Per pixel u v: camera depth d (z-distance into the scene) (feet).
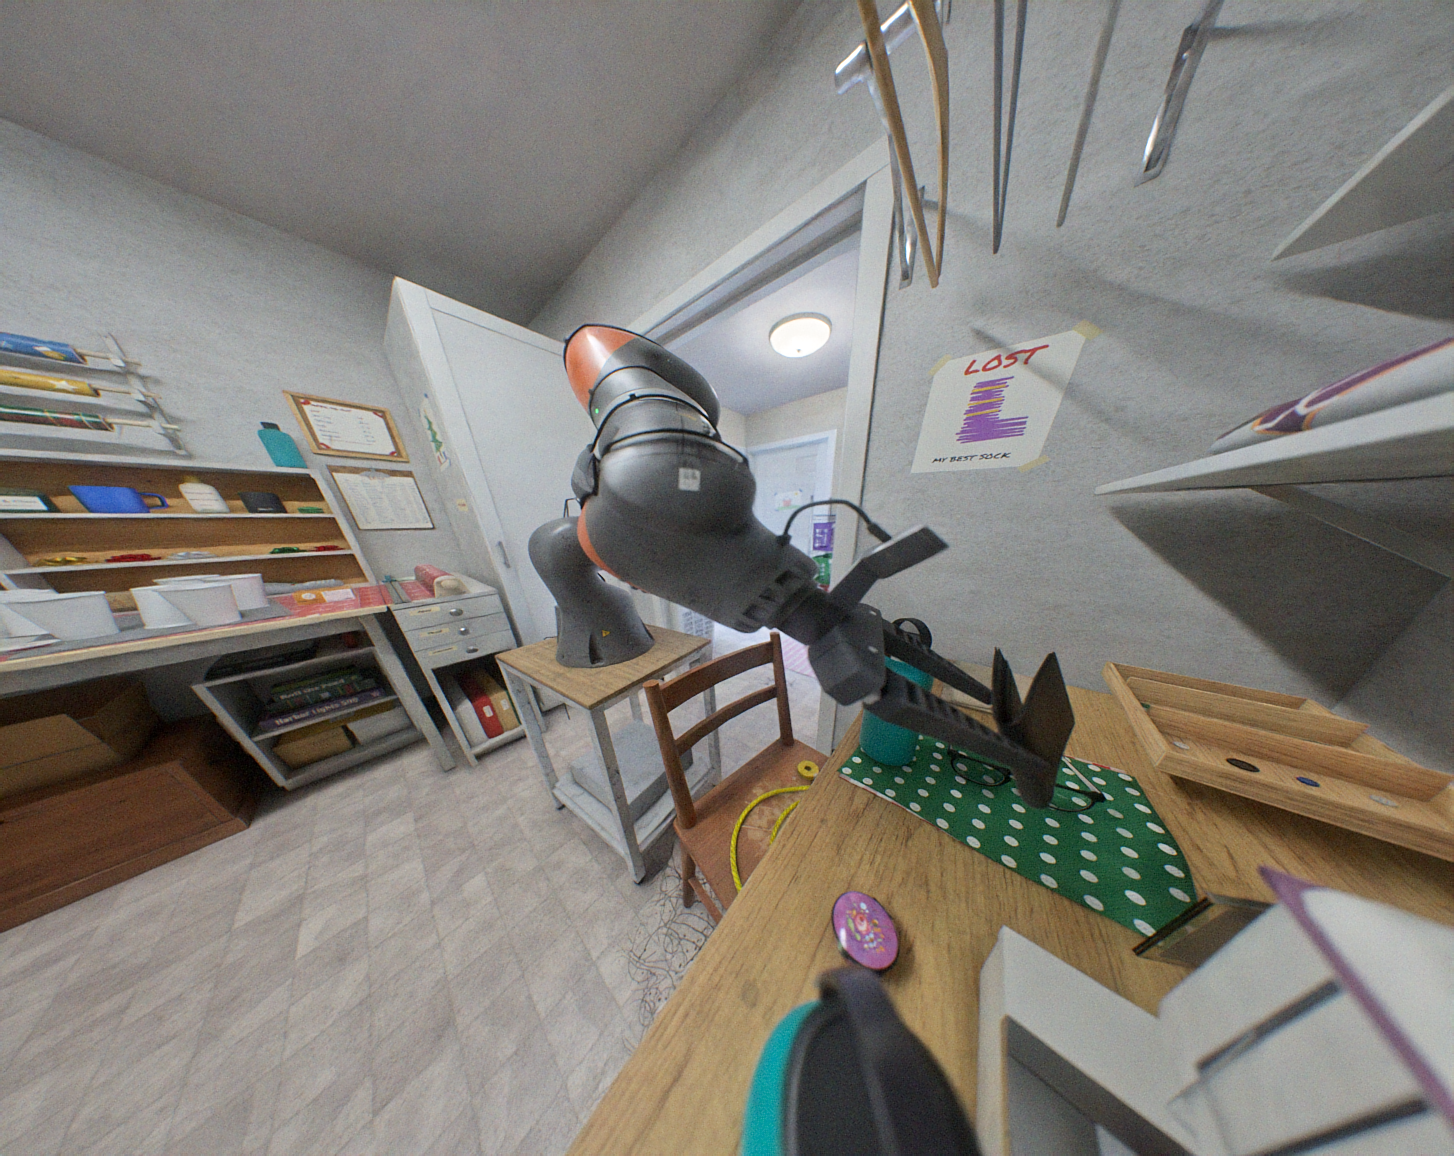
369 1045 1.767
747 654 2.180
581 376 1.154
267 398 3.348
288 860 2.765
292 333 3.379
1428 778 0.925
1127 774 1.307
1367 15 1.045
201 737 3.020
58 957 2.163
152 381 2.890
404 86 2.180
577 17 1.899
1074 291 1.584
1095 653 1.964
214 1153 1.470
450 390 3.166
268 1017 1.876
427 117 2.348
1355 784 1.007
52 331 2.557
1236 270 1.314
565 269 3.778
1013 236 1.649
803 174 2.119
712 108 2.332
